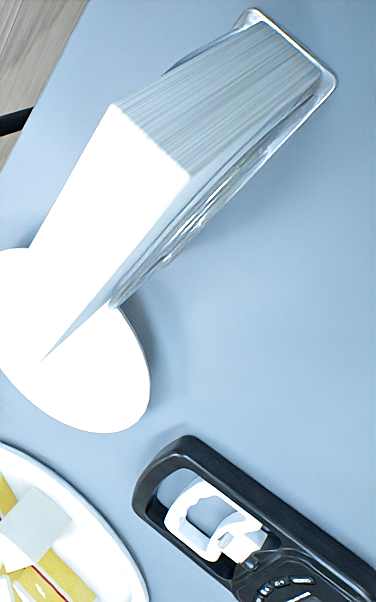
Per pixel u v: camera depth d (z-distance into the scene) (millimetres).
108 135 188
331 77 245
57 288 250
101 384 457
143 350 426
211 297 357
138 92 189
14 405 607
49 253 240
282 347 343
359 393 327
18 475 675
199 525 506
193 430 440
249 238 317
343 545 403
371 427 334
